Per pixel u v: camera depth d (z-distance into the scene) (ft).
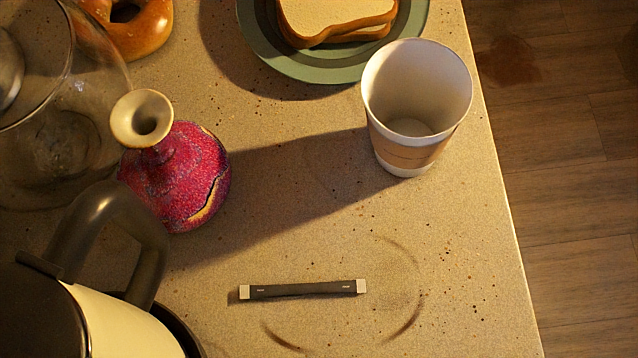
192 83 2.205
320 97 2.169
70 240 1.294
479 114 2.126
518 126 5.439
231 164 2.090
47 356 1.160
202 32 2.280
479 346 1.854
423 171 2.032
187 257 1.980
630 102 5.487
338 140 2.108
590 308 4.865
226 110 2.163
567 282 4.943
